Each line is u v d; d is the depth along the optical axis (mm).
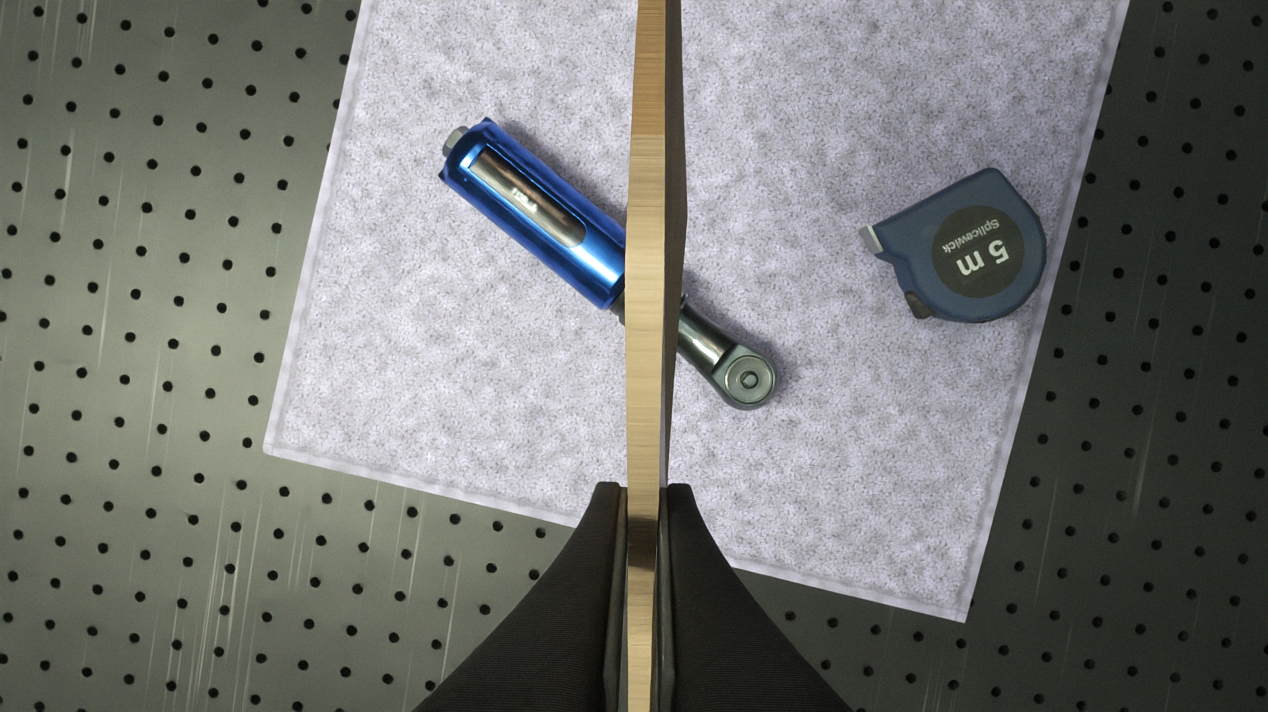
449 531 537
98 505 539
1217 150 520
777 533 530
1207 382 527
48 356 534
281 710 544
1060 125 516
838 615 537
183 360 533
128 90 526
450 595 539
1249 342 526
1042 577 534
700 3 515
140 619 542
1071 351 527
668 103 200
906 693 539
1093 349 527
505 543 537
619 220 522
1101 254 524
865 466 528
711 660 88
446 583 538
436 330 527
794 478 529
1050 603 535
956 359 524
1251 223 522
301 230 529
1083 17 513
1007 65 515
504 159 477
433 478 531
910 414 526
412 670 541
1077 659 536
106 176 528
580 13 516
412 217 523
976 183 481
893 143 518
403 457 531
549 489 531
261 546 539
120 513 539
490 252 524
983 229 482
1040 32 514
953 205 482
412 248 524
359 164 522
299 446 531
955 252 483
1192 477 530
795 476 528
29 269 532
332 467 531
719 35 516
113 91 526
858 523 529
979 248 483
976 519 529
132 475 537
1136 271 524
